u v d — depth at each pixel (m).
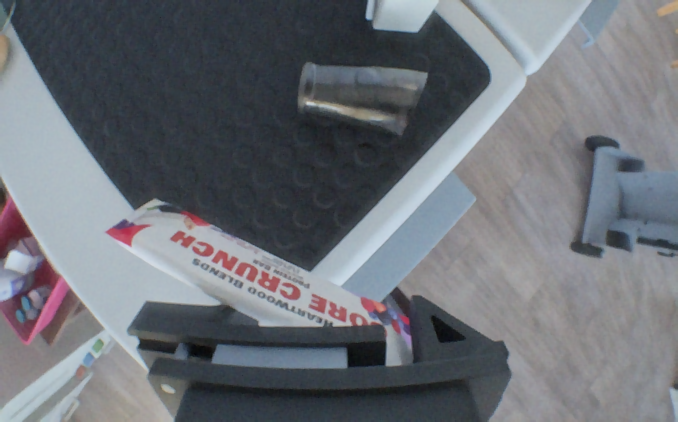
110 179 0.230
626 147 1.304
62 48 0.217
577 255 1.303
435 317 0.135
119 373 1.170
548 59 1.240
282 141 0.240
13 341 0.534
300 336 0.094
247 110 0.236
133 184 0.232
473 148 1.231
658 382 1.472
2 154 0.220
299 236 0.244
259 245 0.243
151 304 0.105
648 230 0.947
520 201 1.260
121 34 0.223
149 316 0.099
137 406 1.184
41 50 0.214
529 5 0.253
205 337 0.092
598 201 1.162
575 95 1.261
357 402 0.075
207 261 0.129
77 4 0.215
